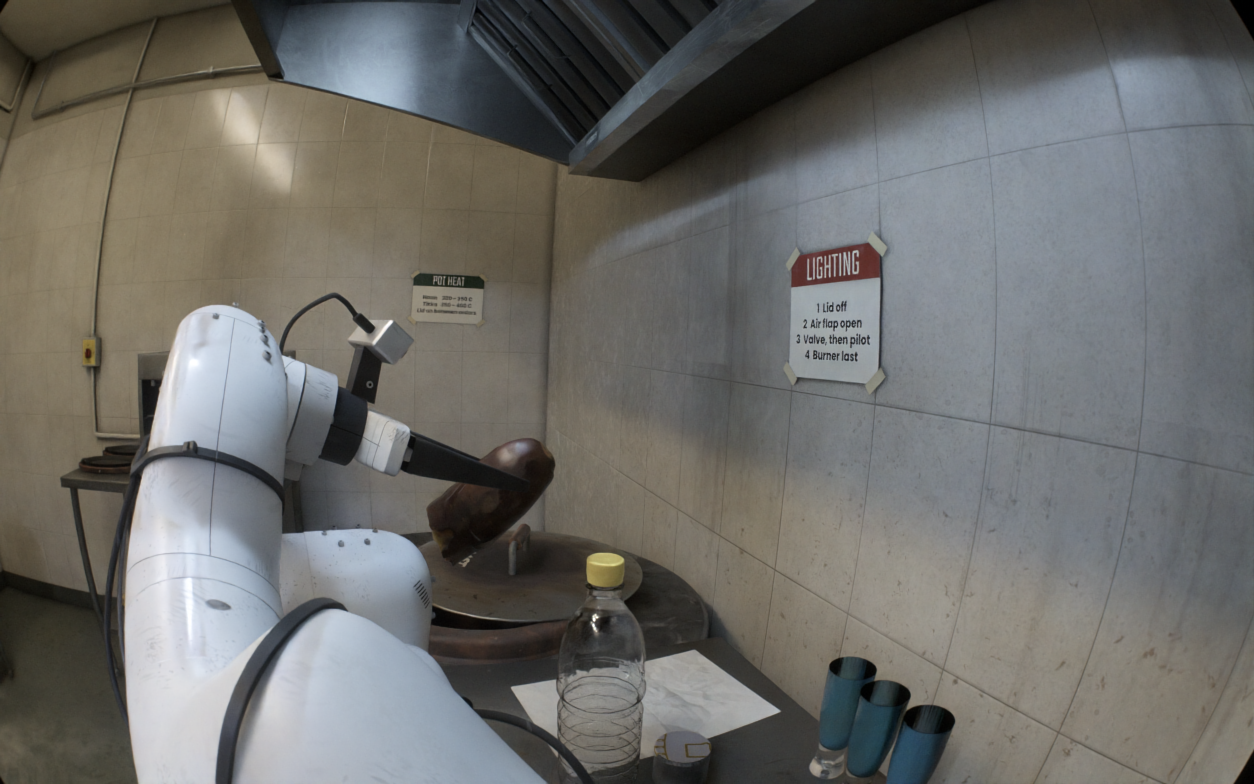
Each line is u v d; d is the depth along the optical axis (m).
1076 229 0.442
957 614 0.589
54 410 1.824
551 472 0.536
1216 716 0.202
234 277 2.136
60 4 1.054
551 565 1.106
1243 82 0.163
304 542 0.357
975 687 0.540
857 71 0.741
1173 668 0.289
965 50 0.541
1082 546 0.435
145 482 0.206
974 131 0.557
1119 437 0.403
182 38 1.846
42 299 1.741
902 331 0.706
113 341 1.941
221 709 0.120
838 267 0.819
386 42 1.318
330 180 2.234
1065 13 0.379
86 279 1.847
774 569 0.973
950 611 0.600
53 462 1.832
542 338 2.606
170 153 1.941
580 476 2.111
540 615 0.910
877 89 0.707
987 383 0.573
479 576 1.028
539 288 2.580
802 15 0.632
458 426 2.524
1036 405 0.507
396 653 0.162
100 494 1.955
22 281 1.666
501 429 2.586
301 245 2.226
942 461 0.637
